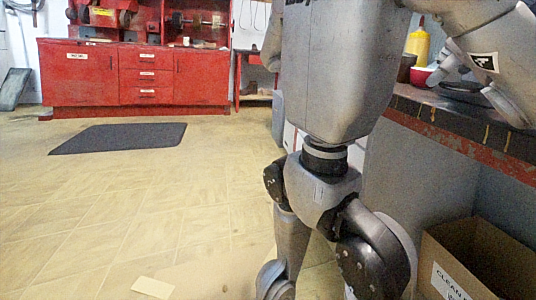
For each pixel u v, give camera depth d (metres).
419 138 0.704
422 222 0.778
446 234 0.754
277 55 0.578
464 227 0.785
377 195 0.686
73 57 2.162
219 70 2.626
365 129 0.355
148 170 1.538
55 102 2.180
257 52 2.821
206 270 0.919
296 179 0.394
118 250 0.985
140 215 1.165
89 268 0.915
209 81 2.610
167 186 1.394
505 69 0.236
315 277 0.932
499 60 0.235
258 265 0.953
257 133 2.325
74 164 1.553
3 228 1.075
